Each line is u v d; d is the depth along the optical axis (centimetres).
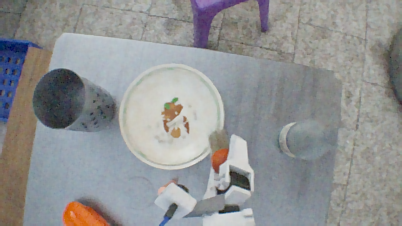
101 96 46.7
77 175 50.8
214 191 36.0
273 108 52.6
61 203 50.0
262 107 52.6
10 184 71.6
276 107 52.6
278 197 50.4
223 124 52.2
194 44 103.4
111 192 50.4
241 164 36.8
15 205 70.8
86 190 50.4
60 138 51.7
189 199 30.3
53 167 51.0
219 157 38.8
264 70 53.6
